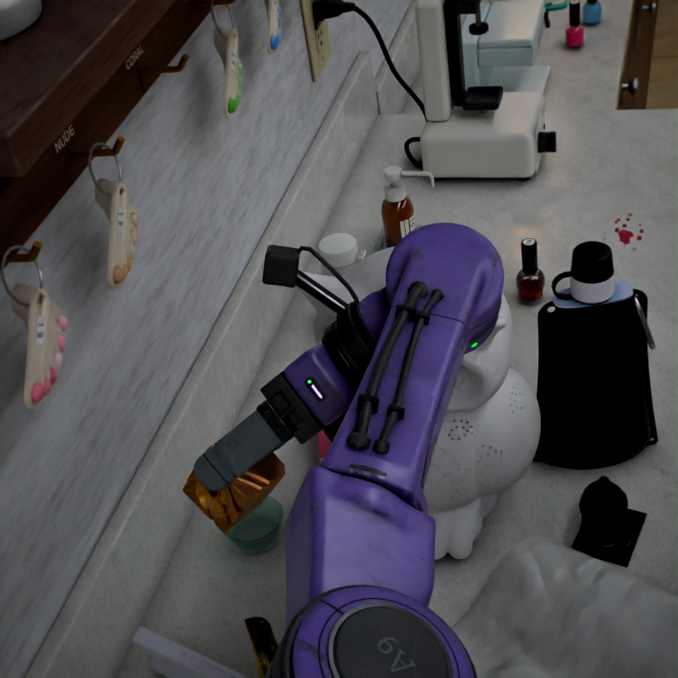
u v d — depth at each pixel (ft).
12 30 1.960
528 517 3.440
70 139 2.842
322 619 1.670
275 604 3.315
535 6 5.930
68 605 2.993
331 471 1.948
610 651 2.957
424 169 5.016
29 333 2.512
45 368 2.608
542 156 5.098
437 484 3.159
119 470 3.277
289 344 4.278
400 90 6.063
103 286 3.135
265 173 4.317
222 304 3.962
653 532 3.332
